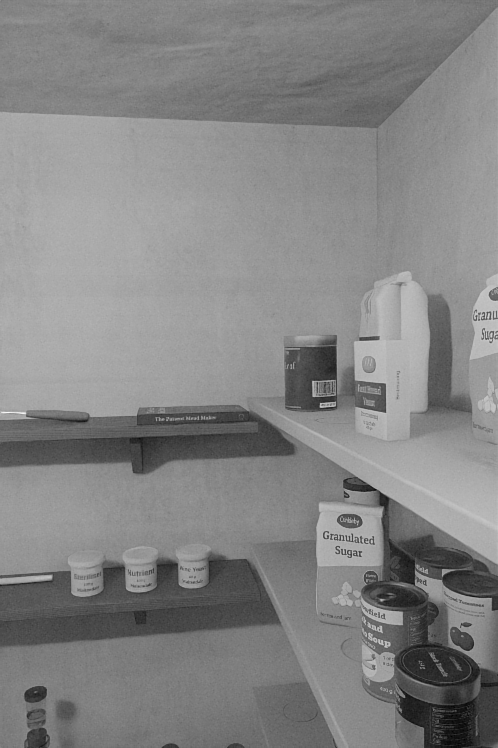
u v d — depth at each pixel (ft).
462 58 2.891
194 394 3.884
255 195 3.894
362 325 3.086
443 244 3.116
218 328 3.890
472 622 2.259
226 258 3.880
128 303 3.796
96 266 3.759
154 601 3.329
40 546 3.773
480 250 2.762
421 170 3.355
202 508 3.919
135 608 3.314
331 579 2.769
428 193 3.274
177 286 3.839
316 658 2.482
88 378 3.776
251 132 3.875
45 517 3.771
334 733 2.061
